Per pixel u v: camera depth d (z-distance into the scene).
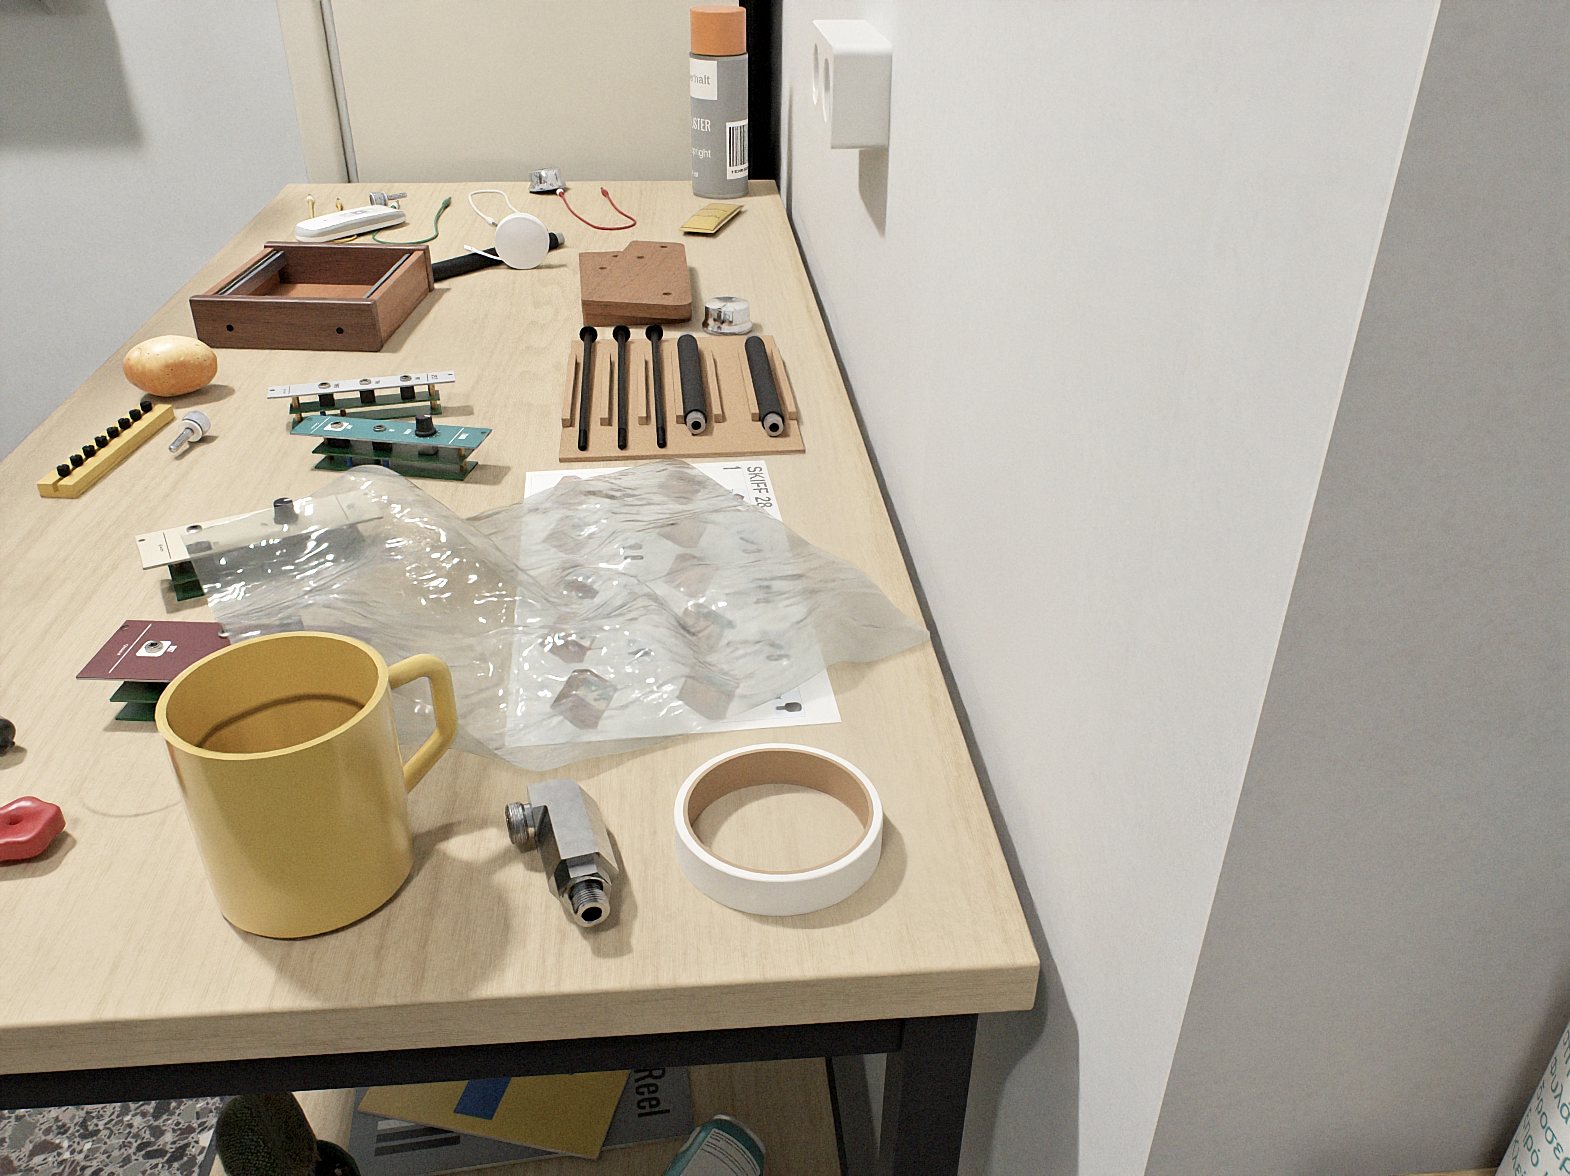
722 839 0.540
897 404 0.841
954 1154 0.547
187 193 2.117
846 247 1.058
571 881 0.487
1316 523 0.297
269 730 0.520
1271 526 0.316
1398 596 0.310
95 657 0.606
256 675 0.507
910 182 0.769
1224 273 0.338
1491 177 0.258
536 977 0.474
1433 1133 0.425
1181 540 0.373
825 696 0.629
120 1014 0.457
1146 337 0.395
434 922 0.497
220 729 0.502
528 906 0.505
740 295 1.171
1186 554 0.369
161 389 0.924
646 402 0.940
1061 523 0.489
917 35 0.733
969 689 0.657
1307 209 0.293
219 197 2.125
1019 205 0.532
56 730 0.599
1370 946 0.375
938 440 0.713
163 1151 1.362
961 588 0.668
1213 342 0.346
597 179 1.599
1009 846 0.586
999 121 0.560
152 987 0.468
